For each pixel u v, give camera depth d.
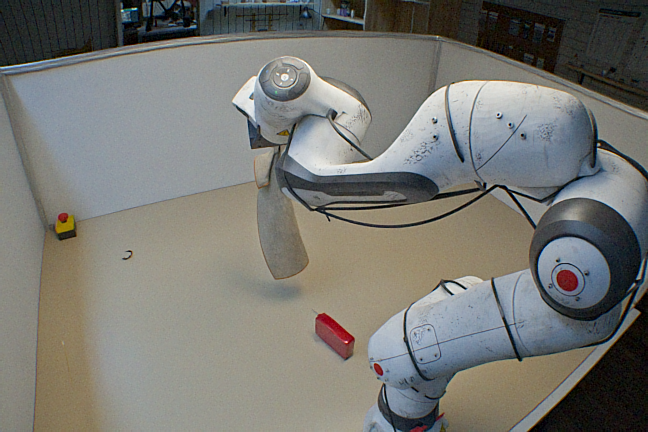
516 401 0.825
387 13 4.206
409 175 0.417
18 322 0.768
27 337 0.798
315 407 0.817
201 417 0.768
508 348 0.425
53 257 1.142
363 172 0.461
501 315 0.417
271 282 1.147
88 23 3.589
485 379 0.885
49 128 1.106
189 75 1.280
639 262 0.254
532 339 0.390
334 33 1.446
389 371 0.514
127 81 1.177
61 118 1.113
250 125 0.698
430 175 0.413
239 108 0.651
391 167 0.431
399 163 0.423
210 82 1.332
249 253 1.250
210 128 1.425
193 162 1.461
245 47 1.326
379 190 0.451
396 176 0.426
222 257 1.224
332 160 0.540
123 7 7.241
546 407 0.806
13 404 0.625
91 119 1.174
